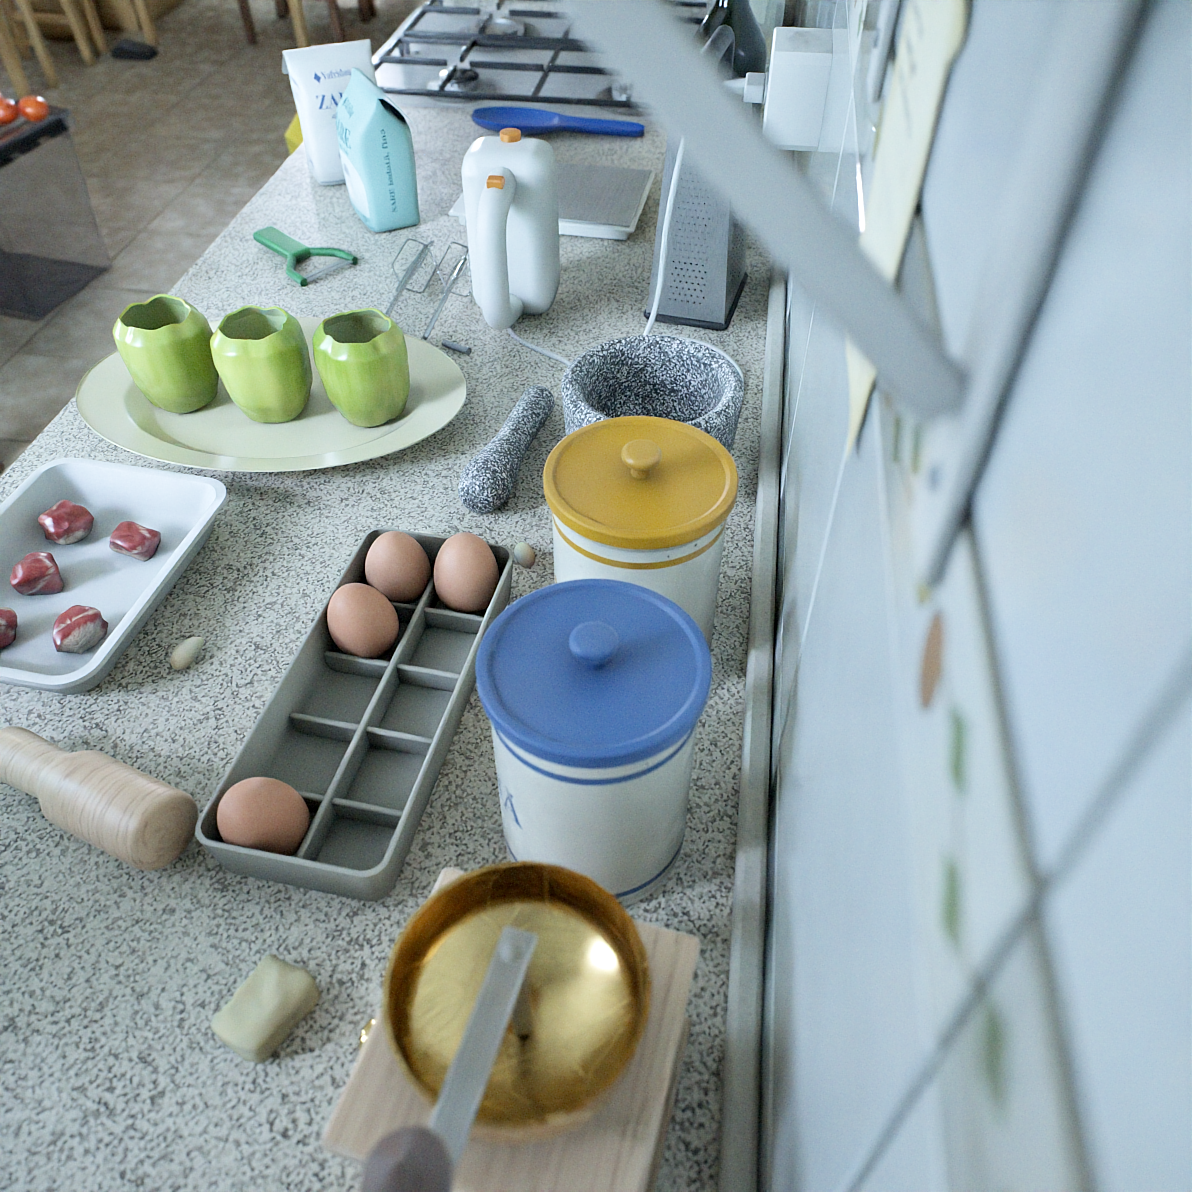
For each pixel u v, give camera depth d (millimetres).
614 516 530
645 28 152
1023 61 195
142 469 732
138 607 634
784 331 895
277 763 583
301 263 1026
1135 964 109
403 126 1009
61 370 2440
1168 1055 100
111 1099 463
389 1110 370
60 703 625
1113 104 144
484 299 864
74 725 613
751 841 530
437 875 540
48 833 560
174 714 618
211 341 770
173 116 3578
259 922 522
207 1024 486
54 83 3734
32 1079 469
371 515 749
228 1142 450
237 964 507
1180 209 118
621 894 515
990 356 173
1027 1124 132
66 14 3806
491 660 459
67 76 3850
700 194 857
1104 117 147
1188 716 103
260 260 1030
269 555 719
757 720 586
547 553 719
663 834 495
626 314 954
